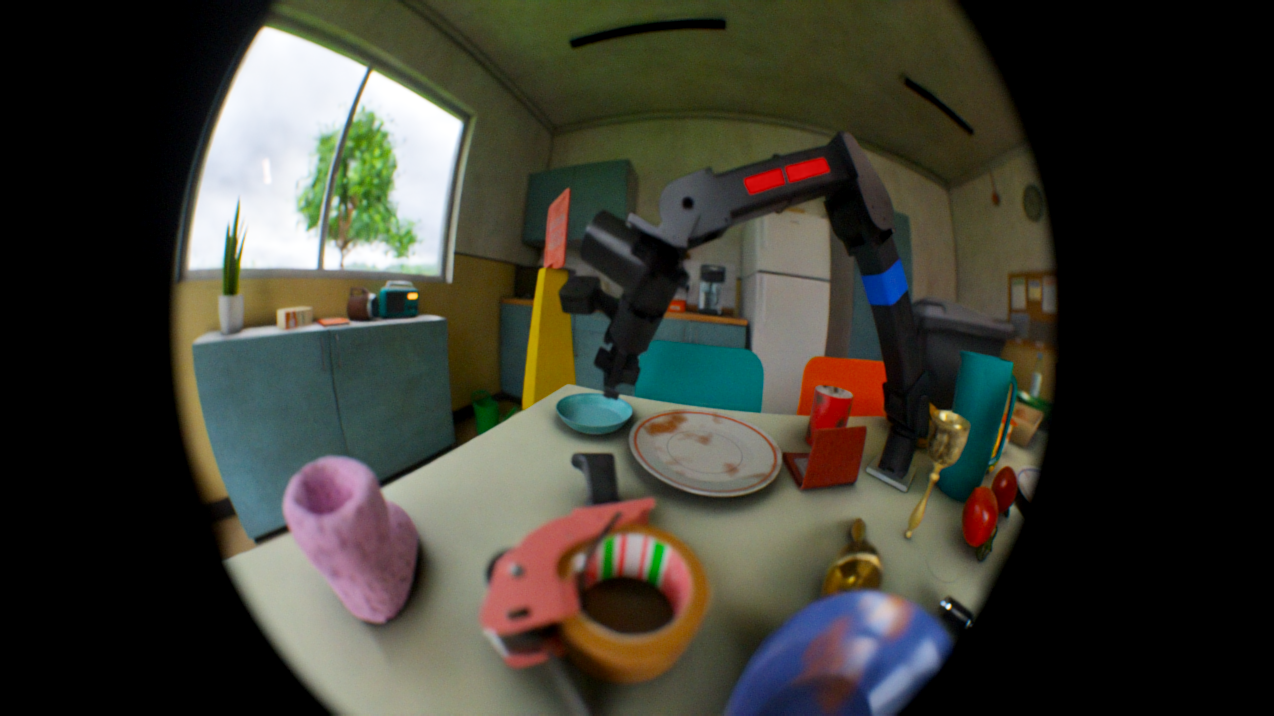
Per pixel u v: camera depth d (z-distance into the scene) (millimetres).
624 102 2118
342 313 836
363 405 774
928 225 1245
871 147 1445
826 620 56
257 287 301
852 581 77
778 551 162
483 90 1517
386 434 888
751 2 768
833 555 130
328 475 79
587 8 1045
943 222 1108
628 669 65
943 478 104
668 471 299
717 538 196
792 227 1420
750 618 104
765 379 1538
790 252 1439
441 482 228
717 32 1113
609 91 1964
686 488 254
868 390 507
